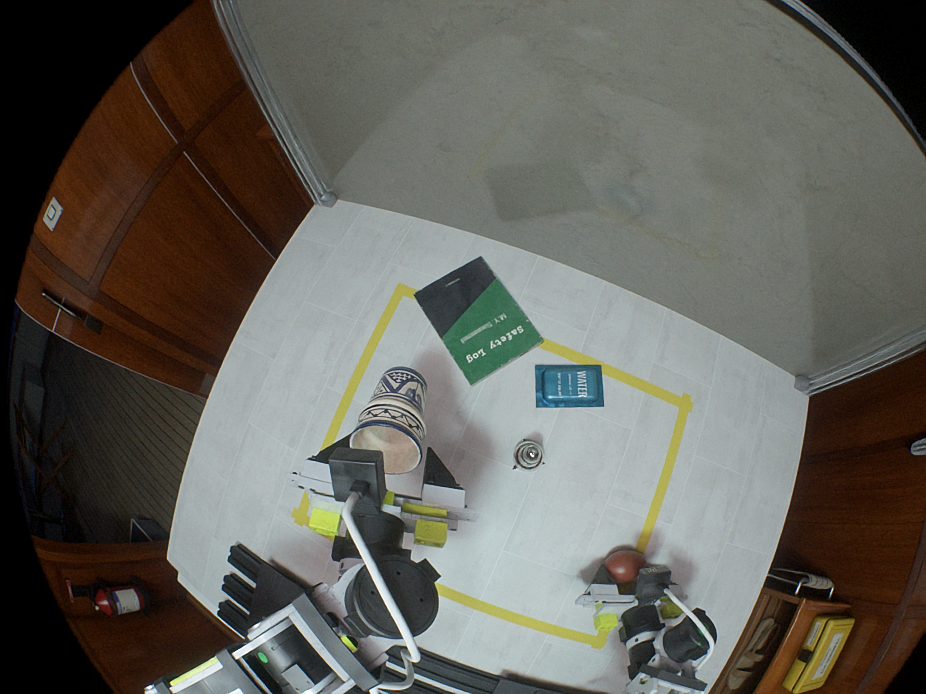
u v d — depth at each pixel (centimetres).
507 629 57.6
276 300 71.8
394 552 31.8
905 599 32.7
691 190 41.7
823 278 40.4
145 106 37.2
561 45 28.4
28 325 102.3
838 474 89.8
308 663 21.1
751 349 69.1
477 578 59.9
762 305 55.0
